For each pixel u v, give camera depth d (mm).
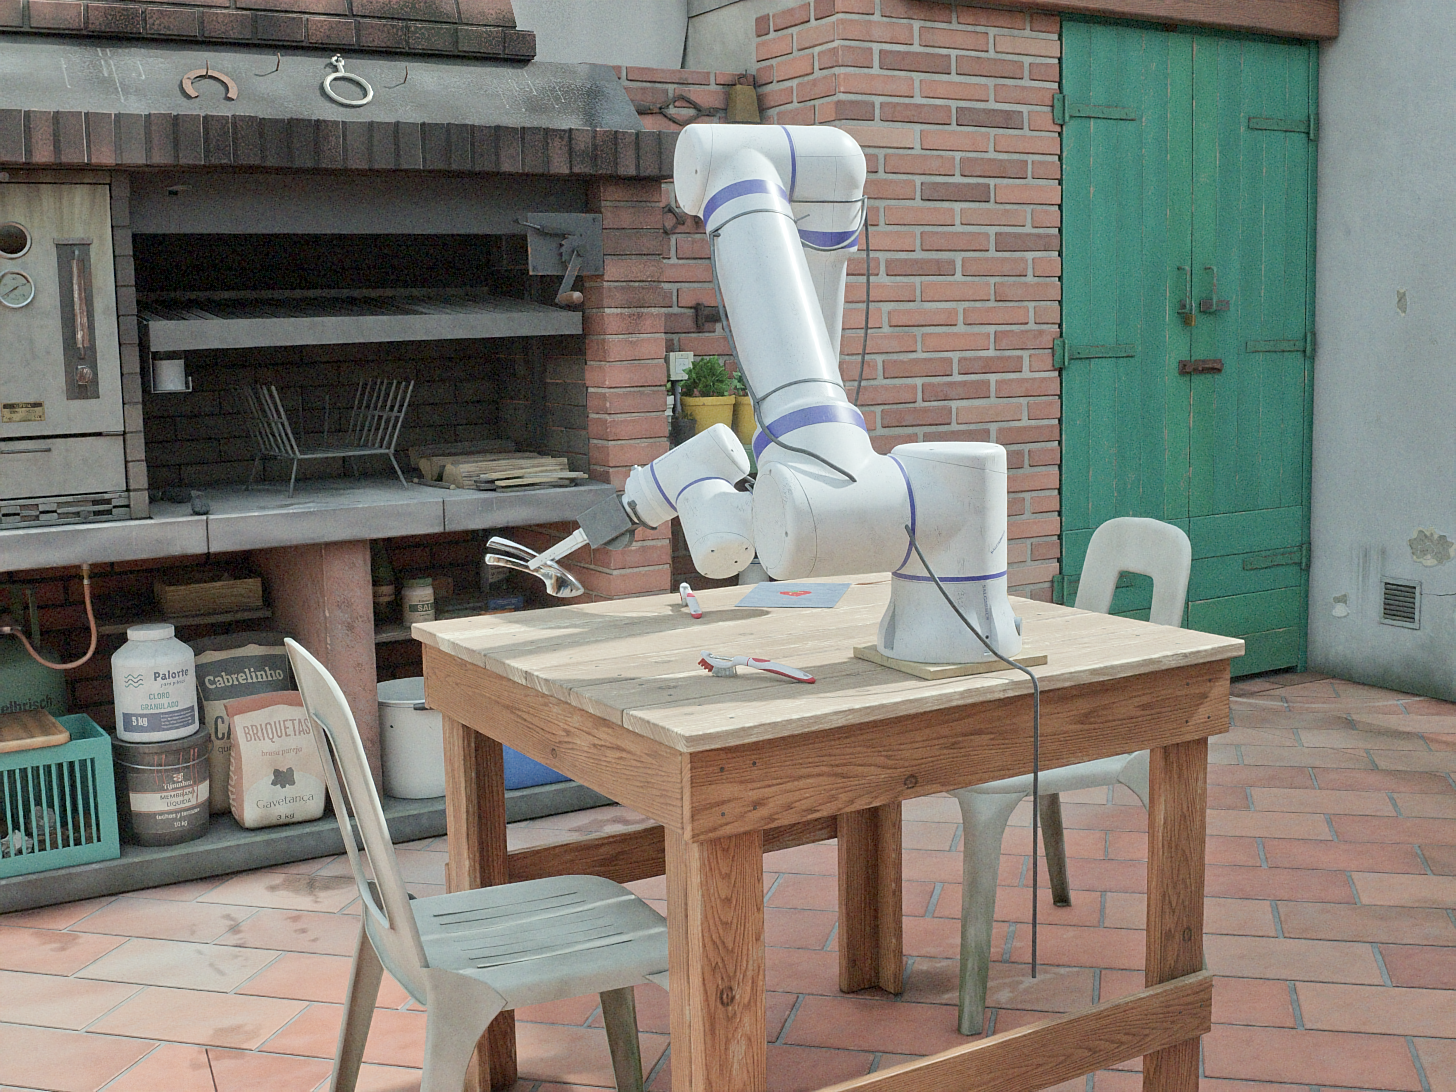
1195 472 5475
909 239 4779
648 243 4346
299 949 3437
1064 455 5170
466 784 2638
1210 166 5368
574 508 4269
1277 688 5614
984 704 2166
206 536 3798
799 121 4794
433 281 4799
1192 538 5494
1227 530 5576
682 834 1975
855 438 2207
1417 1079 2717
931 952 3348
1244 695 5529
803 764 2027
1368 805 4255
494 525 4159
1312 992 3088
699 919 2000
